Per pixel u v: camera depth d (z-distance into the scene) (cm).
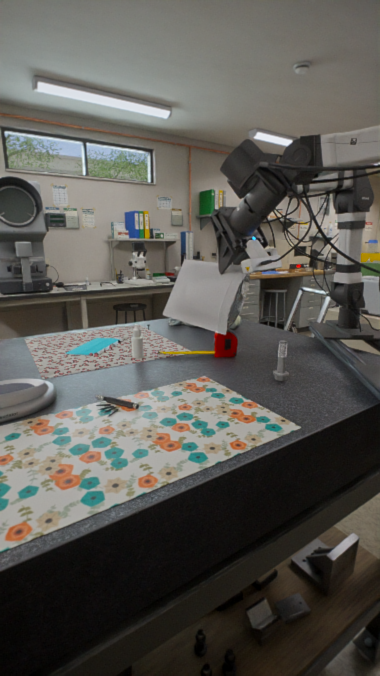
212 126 374.9
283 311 514.8
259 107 321.9
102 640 41.0
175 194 423.1
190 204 432.4
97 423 57.6
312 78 263.9
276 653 78.2
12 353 95.4
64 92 272.4
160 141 393.4
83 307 320.5
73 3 179.5
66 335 114.3
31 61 237.4
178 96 298.1
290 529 57.7
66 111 329.6
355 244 96.5
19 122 319.0
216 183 451.7
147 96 297.8
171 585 44.5
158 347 100.7
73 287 321.2
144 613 44.2
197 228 450.9
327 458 59.1
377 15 188.0
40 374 79.6
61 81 268.1
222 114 339.9
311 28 201.3
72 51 225.9
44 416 59.9
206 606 49.2
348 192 93.3
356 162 56.4
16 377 78.0
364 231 654.7
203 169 436.6
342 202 95.0
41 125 329.4
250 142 59.1
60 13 187.3
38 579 33.6
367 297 254.4
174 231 433.5
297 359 90.2
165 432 54.9
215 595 49.8
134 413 61.1
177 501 41.7
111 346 99.9
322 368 83.6
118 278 365.4
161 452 49.5
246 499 49.1
